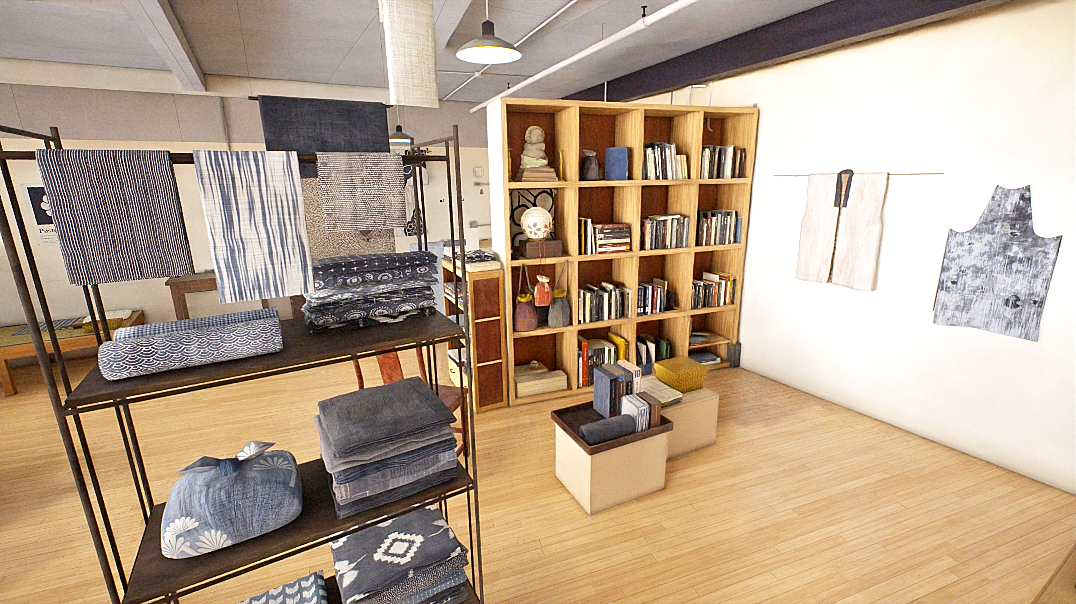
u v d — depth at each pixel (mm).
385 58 4180
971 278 2924
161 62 4199
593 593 2085
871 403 3536
